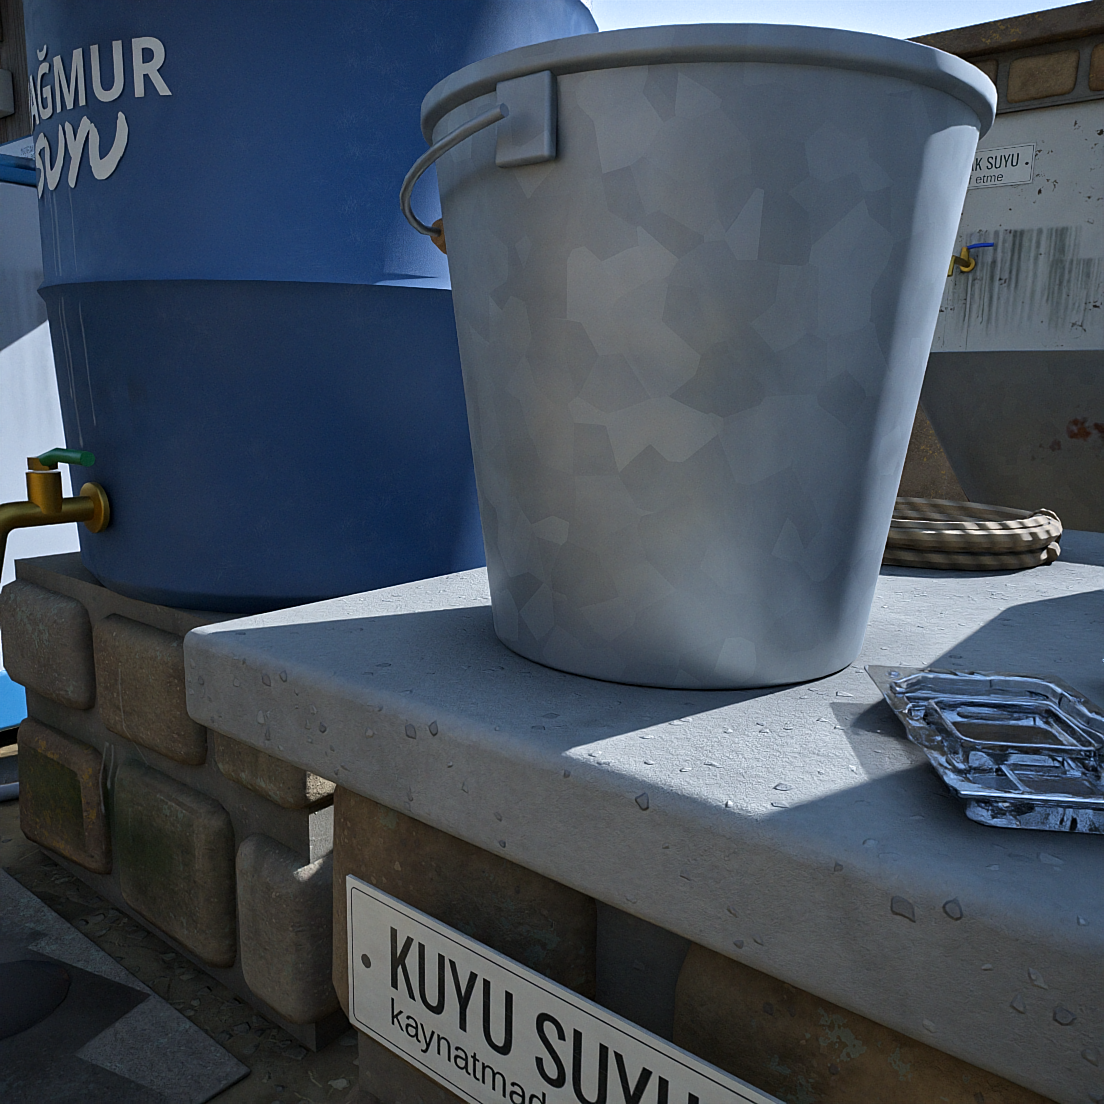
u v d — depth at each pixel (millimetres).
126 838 922
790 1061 319
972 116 358
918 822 269
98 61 758
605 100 321
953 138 349
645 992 380
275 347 773
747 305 333
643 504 359
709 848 279
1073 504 943
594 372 351
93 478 866
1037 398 915
